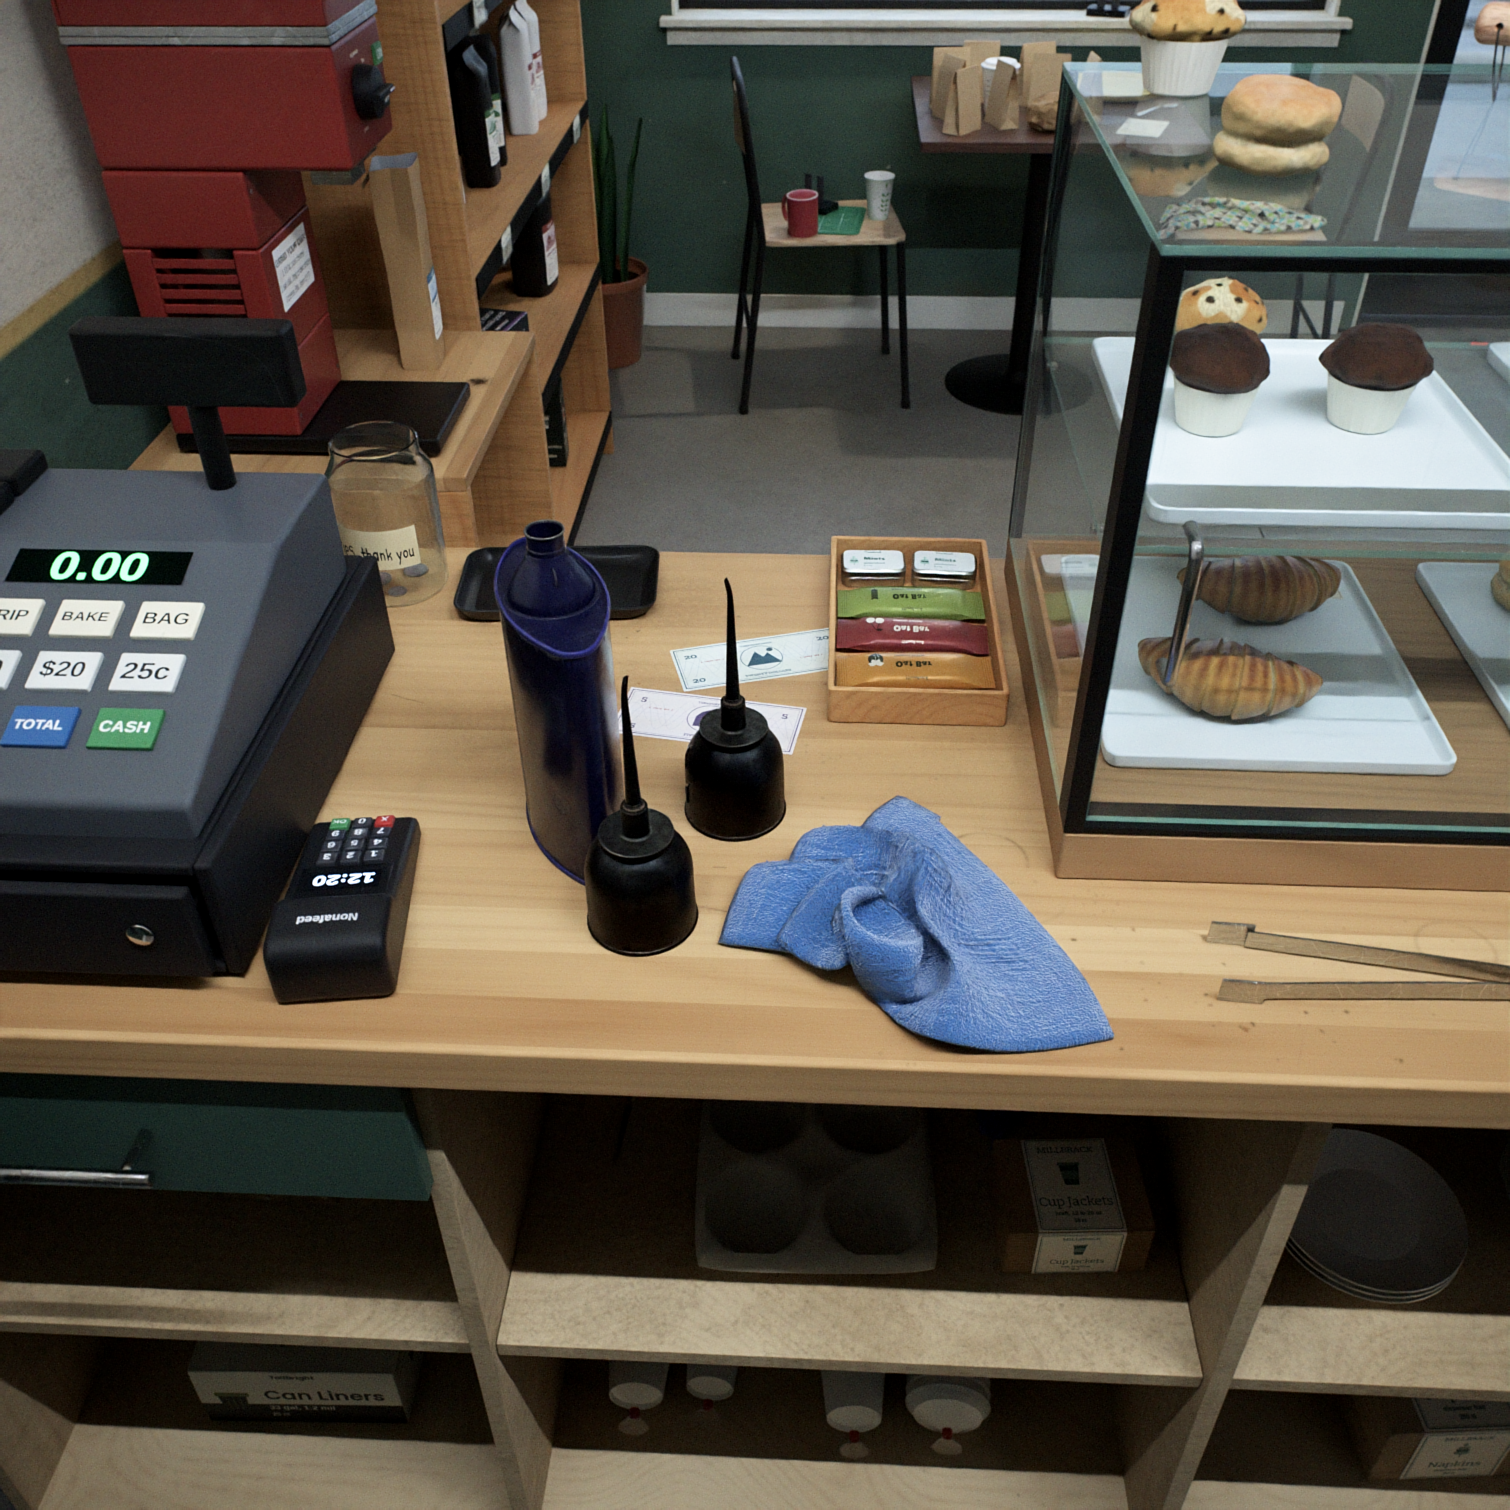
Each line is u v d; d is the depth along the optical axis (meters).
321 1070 0.912
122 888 0.882
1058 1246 1.212
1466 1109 0.876
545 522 0.930
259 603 0.986
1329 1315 1.206
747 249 3.920
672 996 0.930
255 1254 1.260
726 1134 1.357
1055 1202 1.224
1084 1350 1.183
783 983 0.938
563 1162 1.336
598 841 0.935
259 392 1.025
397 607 1.322
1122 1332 1.195
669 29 3.829
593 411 3.556
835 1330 1.199
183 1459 1.470
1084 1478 1.448
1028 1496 1.434
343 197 2.100
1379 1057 0.885
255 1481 1.452
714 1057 0.888
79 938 0.903
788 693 1.206
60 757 0.908
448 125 2.029
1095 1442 1.478
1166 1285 1.230
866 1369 1.185
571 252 3.312
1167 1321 1.203
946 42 3.813
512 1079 0.908
